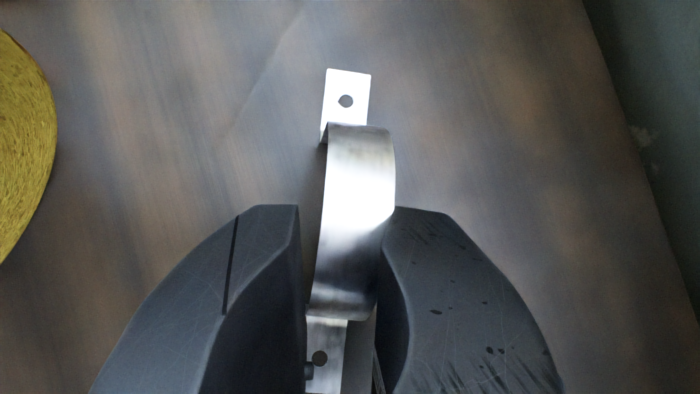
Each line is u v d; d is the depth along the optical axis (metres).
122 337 0.073
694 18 0.209
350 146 0.124
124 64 0.179
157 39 0.182
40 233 0.168
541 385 0.065
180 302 0.080
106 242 0.170
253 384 0.098
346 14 0.193
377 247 0.117
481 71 0.198
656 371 0.191
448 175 0.190
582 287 0.191
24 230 0.167
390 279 0.093
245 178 0.179
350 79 0.189
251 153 0.181
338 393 0.173
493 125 0.195
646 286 0.195
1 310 0.163
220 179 0.178
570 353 0.187
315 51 0.189
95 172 0.173
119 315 0.168
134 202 0.173
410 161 0.189
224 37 0.185
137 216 0.173
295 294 0.115
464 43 0.198
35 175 0.153
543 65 0.202
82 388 0.163
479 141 0.194
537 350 0.071
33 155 0.146
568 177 0.197
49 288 0.166
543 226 0.193
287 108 0.185
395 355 0.095
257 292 0.091
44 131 0.144
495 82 0.198
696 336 0.195
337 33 0.192
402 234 0.105
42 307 0.165
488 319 0.077
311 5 0.192
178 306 0.079
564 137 0.199
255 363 0.097
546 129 0.198
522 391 0.064
